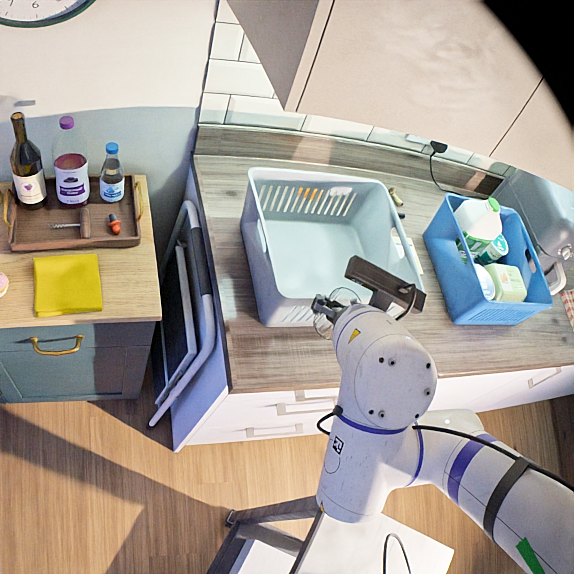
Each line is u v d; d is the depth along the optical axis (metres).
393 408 0.432
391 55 0.411
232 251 1.030
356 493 0.506
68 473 1.775
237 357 0.948
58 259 1.108
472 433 0.452
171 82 0.916
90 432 1.825
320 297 0.687
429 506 1.667
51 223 1.158
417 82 0.441
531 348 0.940
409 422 0.431
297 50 0.452
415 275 0.828
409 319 0.972
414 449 0.488
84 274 1.107
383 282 0.552
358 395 0.446
